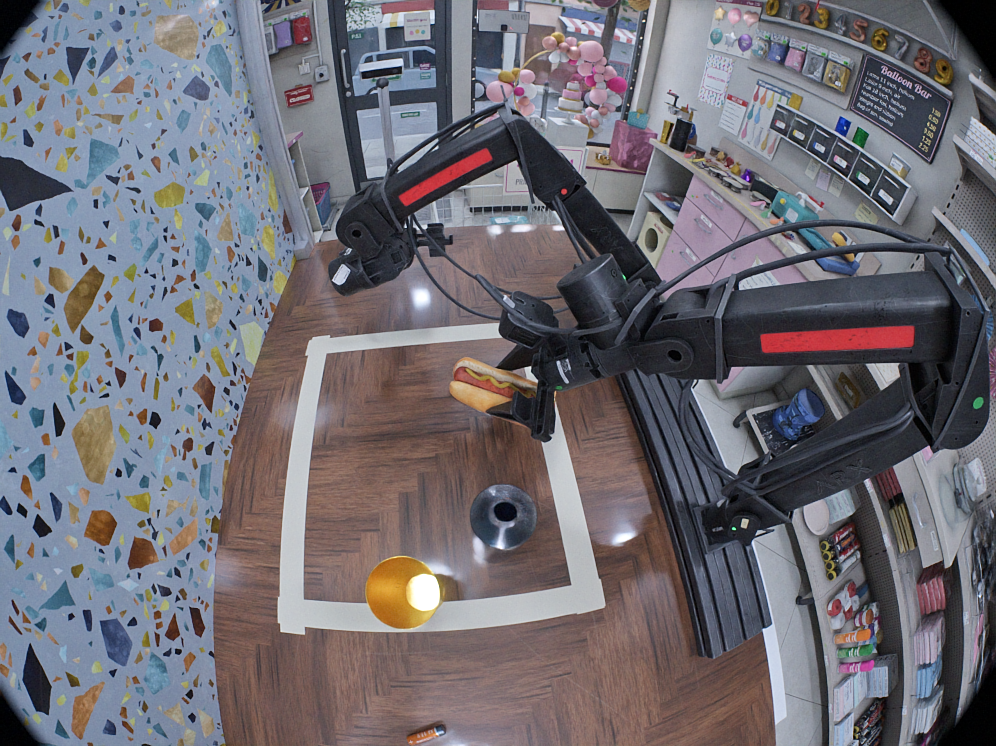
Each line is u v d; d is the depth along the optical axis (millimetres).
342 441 505
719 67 1376
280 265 704
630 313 276
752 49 1004
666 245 1824
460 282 739
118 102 153
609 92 2174
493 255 805
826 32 505
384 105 557
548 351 343
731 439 1466
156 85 204
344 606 360
